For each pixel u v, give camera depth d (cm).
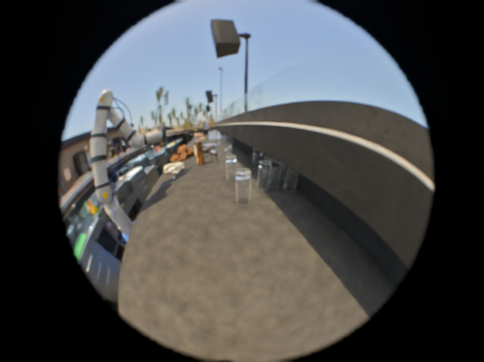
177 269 18.0
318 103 23.3
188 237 28.7
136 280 8.4
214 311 9.7
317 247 24.6
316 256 21.9
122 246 45.1
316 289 12.6
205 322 6.2
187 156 108.9
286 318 7.4
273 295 14.1
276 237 30.5
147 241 22.4
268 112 50.3
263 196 50.3
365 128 12.5
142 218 30.5
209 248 26.4
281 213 40.2
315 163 17.0
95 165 11.0
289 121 38.3
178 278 15.6
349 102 13.9
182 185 57.0
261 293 14.9
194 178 65.0
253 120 68.7
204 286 15.6
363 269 10.0
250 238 30.6
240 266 22.1
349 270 13.0
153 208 37.4
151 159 181.3
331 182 14.2
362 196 8.8
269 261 23.2
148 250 19.7
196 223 34.5
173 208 39.8
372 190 7.2
